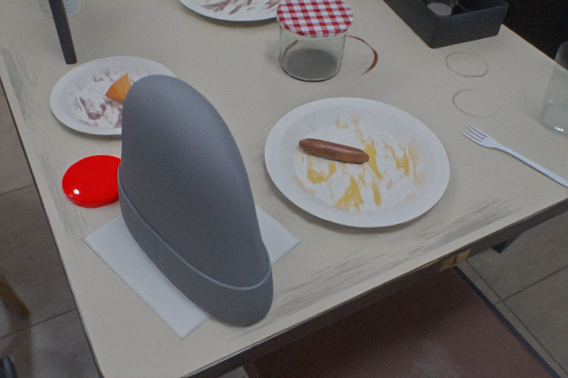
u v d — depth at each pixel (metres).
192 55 0.846
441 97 0.809
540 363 0.889
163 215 0.511
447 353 0.862
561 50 1.159
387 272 0.600
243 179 0.448
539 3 1.147
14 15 0.894
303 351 0.852
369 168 0.702
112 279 0.577
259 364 0.834
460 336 0.883
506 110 0.797
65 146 0.702
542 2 1.141
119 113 0.746
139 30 0.883
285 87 0.805
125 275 0.579
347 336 0.872
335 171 0.695
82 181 0.651
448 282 0.949
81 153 0.695
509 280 1.512
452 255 0.625
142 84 0.465
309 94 0.798
